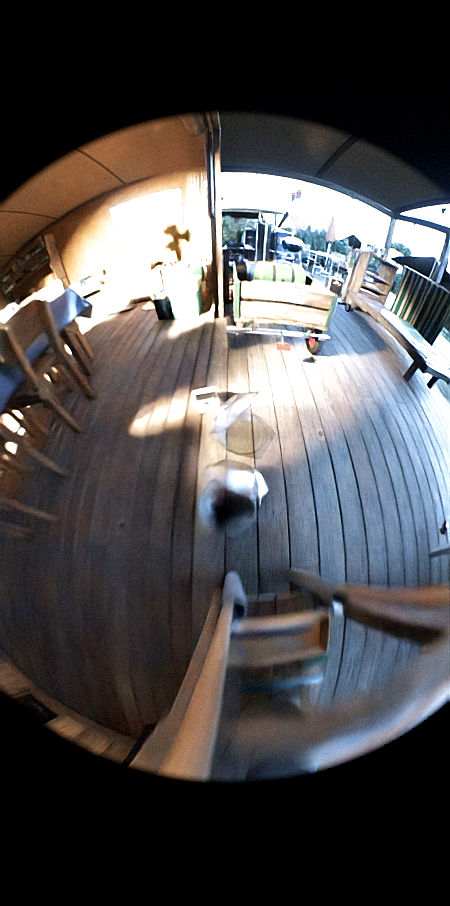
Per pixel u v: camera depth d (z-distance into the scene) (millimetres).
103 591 609
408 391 1258
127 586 638
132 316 1872
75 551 686
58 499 811
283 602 476
